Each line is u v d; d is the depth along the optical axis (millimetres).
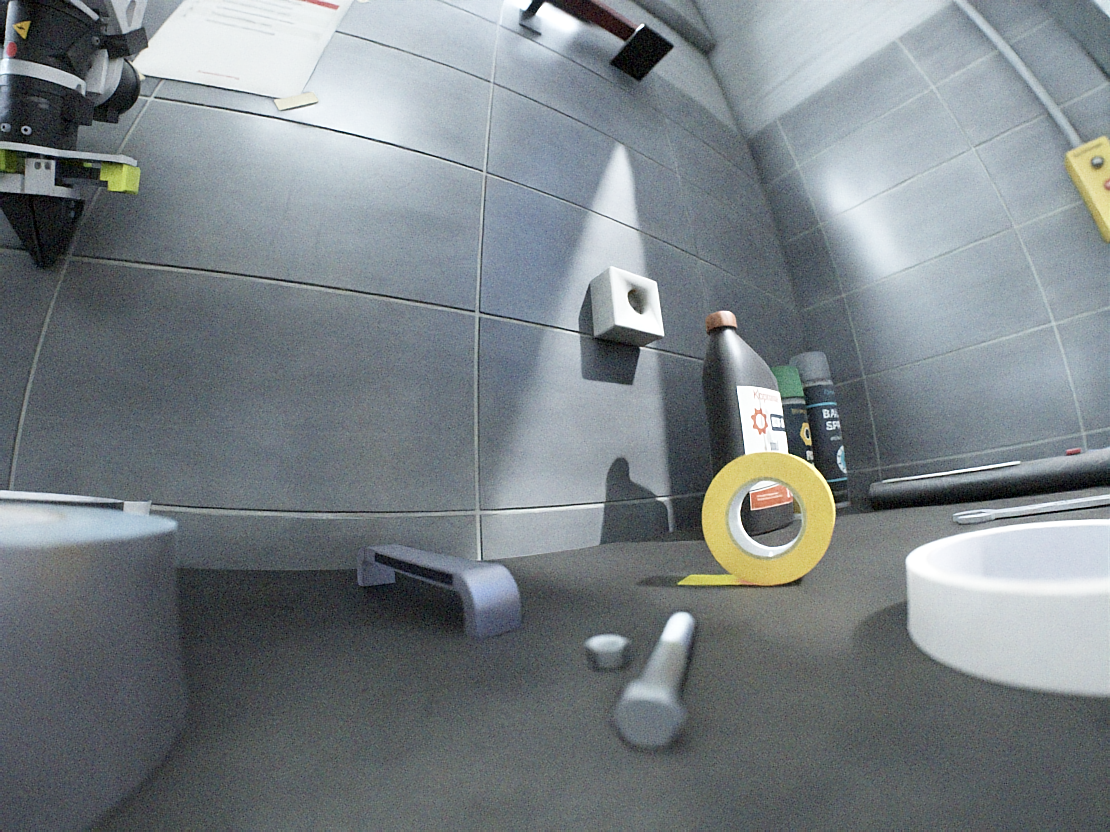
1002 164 495
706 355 431
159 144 252
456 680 107
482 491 381
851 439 794
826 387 530
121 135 229
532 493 410
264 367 292
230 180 294
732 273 755
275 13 334
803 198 914
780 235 977
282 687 87
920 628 85
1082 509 155
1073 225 400
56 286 192
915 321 681
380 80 410
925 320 662
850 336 811
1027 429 480
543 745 73
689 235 698
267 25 327
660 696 72
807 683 84
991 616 61
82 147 205
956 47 522
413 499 342
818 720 67
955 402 604
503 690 101
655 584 224
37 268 181
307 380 312
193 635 107
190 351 257
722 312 429
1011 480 266
